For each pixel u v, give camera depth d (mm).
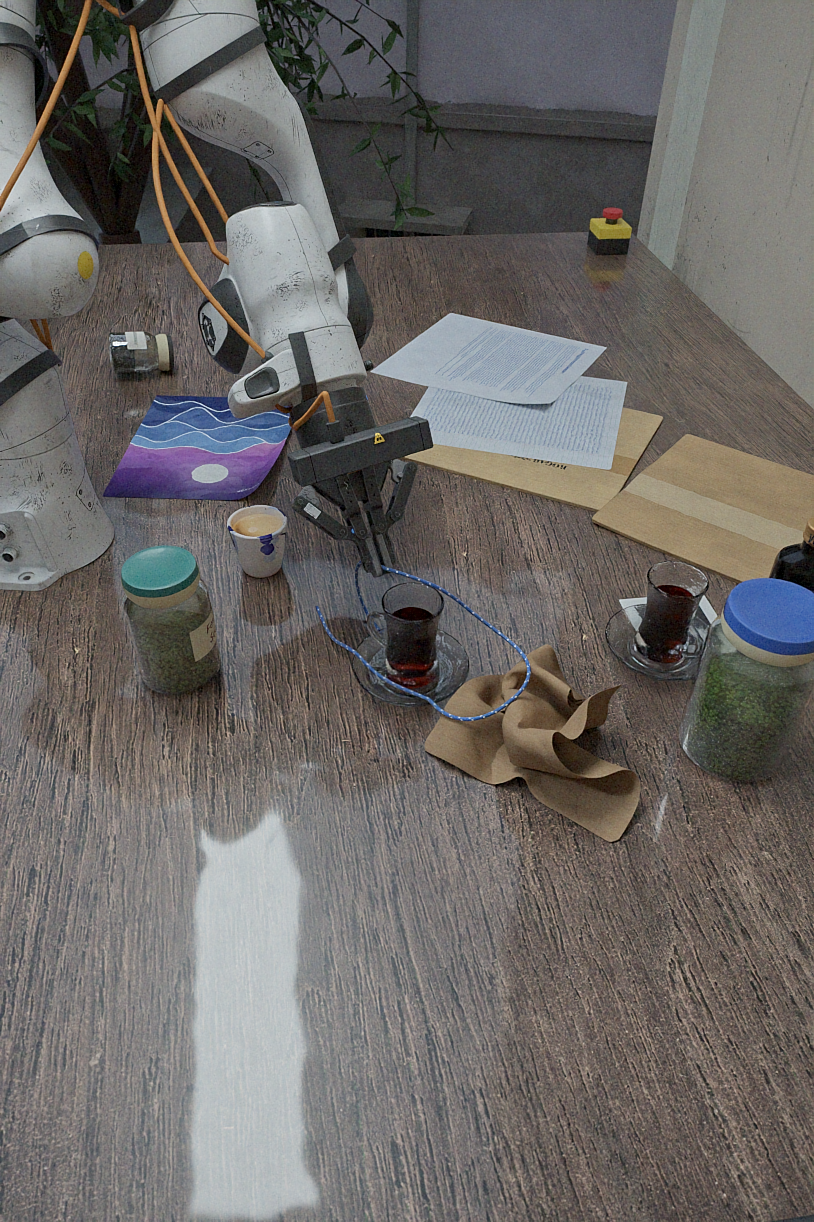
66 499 964
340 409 806
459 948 656
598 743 813
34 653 893
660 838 734
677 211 1848
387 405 1316
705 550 1039
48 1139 554
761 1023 617
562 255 1842
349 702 847
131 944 654
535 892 693
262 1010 618
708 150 1696
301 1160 547
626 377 1402
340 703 846
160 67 795
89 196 5007
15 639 908
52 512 954
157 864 707
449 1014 618
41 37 5250
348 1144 554
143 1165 544
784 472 1178
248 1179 539
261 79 815
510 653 904
